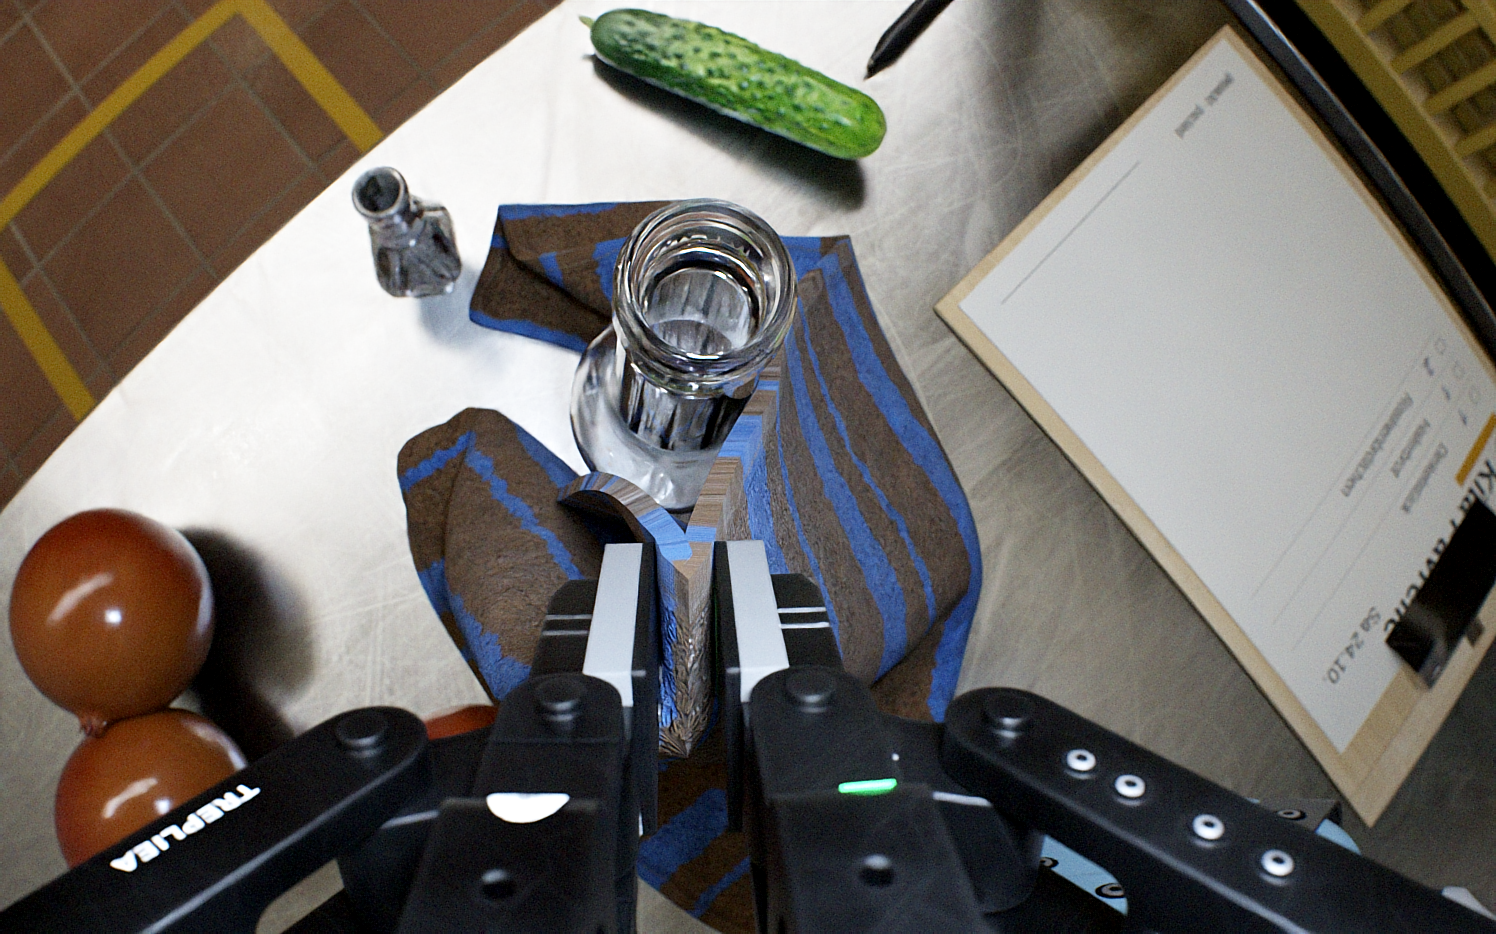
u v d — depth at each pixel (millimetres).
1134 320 372
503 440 296
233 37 1195
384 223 261
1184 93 386
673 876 327
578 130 353
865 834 63
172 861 63
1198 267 379
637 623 105
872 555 245
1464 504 391
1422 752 383
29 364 1122
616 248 300
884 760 79
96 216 1150
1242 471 374
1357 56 409
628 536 270
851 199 365
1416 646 375
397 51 1226
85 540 256
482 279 339
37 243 1134
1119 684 364
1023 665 359
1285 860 63
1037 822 76
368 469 333
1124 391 369
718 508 136
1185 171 382
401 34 1228
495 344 343
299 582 326
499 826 63
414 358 338
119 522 269
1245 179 387
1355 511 381
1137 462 367
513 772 77
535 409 343
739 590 113
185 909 59
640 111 357
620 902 88
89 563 252
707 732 147
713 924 327
